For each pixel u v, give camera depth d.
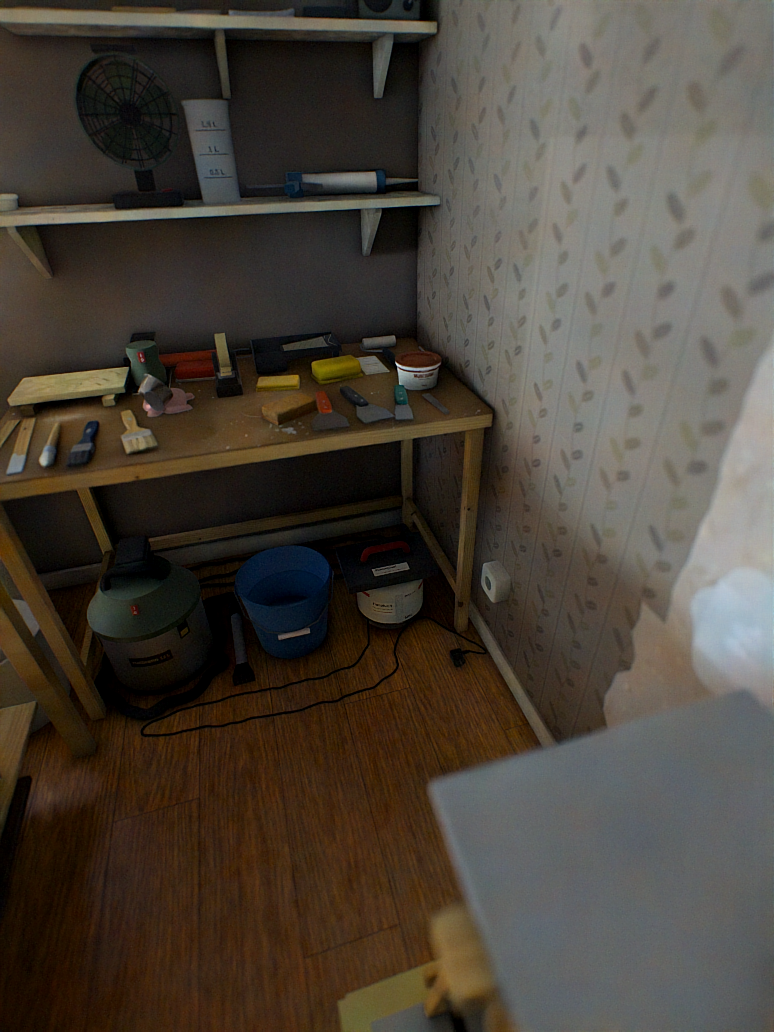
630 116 0.747
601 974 0.427
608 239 0.831
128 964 1.031
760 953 0.436
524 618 1.370
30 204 1.329
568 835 0.512
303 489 1.988
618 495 0.918
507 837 0.511
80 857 1.187
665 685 0.888
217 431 1.214
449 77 1.244
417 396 1.359
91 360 1.555
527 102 0.971
